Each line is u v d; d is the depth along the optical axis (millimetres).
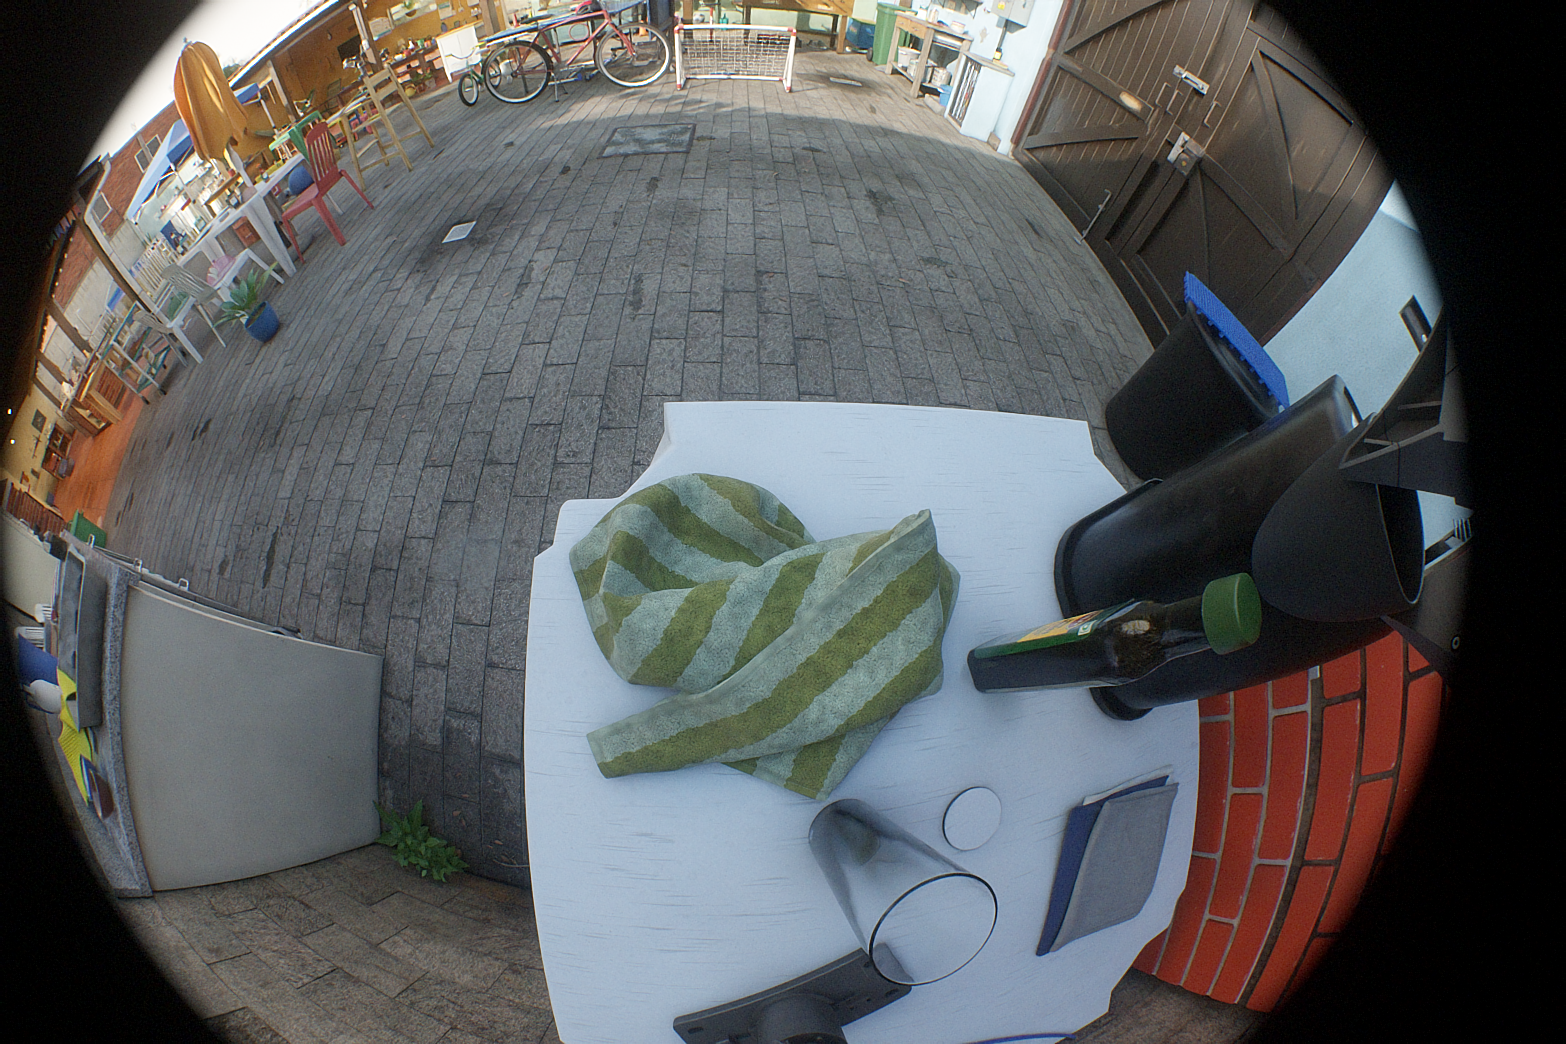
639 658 271
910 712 307
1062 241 1919
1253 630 96
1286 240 532
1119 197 1496
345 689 804
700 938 235
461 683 981
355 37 2835
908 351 1433
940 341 1463
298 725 611
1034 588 346
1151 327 1549
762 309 1477
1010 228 1880
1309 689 165
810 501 371
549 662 314
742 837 270
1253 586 104
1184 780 260
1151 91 884
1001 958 211
